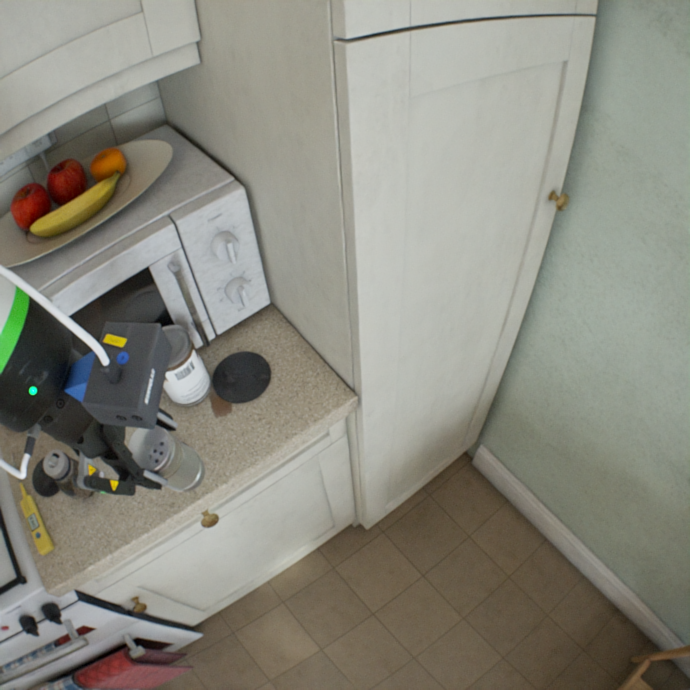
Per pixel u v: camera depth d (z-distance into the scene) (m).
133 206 0.631
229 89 0.534
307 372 0.755
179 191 0.644
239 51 0.459
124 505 0.614
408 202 0.514
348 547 1.423
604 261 0.759
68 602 0.591
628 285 0.735
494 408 1.325
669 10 0.392
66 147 0.733
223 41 0.475
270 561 1.140
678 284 0.637
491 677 1.105
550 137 0.621
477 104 0.477
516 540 1.396
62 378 0.297
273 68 0.425
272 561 1.150
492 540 1.405
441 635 1.217
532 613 1.228
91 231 0.603
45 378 0.283
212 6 0.447
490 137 0.532
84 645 0.583
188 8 0.471
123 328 0.305
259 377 0.743
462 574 1.341
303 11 0.333
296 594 1.325
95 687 0.726
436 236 0.593
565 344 0.954
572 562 1.314
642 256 0.679
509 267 0.805
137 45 0.465
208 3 0.450
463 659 1.157
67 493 0.570
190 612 1.028
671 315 0.677
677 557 0.880
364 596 1.316
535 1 0.403
